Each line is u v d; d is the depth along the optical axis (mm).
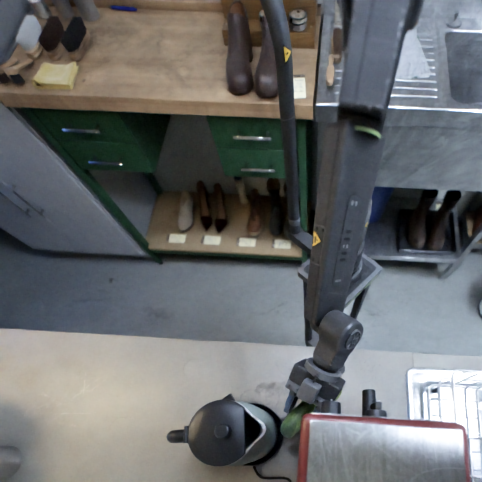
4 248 1731
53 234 1467
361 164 230
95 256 1713
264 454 452
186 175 1551
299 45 868
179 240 1549
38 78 815
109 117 895
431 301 1623
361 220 274
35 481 516
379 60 177
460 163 951
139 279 1669
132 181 1466
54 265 1697
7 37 873
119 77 842
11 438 537
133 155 1016
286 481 514
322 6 911
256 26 849
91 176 1137
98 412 550
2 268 1692
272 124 885
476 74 993
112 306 1621
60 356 581
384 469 241
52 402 555
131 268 1689
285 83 389
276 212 1505
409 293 1637
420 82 837
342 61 864
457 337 1562
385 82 182
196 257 1709
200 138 1349
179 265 1694
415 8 179
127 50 875
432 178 1011
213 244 1541
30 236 1495
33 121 922
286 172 524
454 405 428
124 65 856
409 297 1630
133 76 843
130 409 551
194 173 1536
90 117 899
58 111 888
